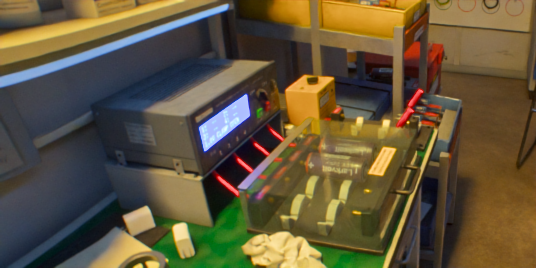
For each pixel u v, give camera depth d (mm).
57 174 832
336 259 829
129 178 858
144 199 882
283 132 1177
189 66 1025
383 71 1985
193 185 833
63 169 846
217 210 937
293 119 1249
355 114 1570
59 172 836
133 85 899
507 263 1982
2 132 674
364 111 1602
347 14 1348
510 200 2437
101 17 661
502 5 3963
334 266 812
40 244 806
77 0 642
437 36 4254
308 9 1357
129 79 1011
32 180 778
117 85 973
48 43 532
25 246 775
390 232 895
